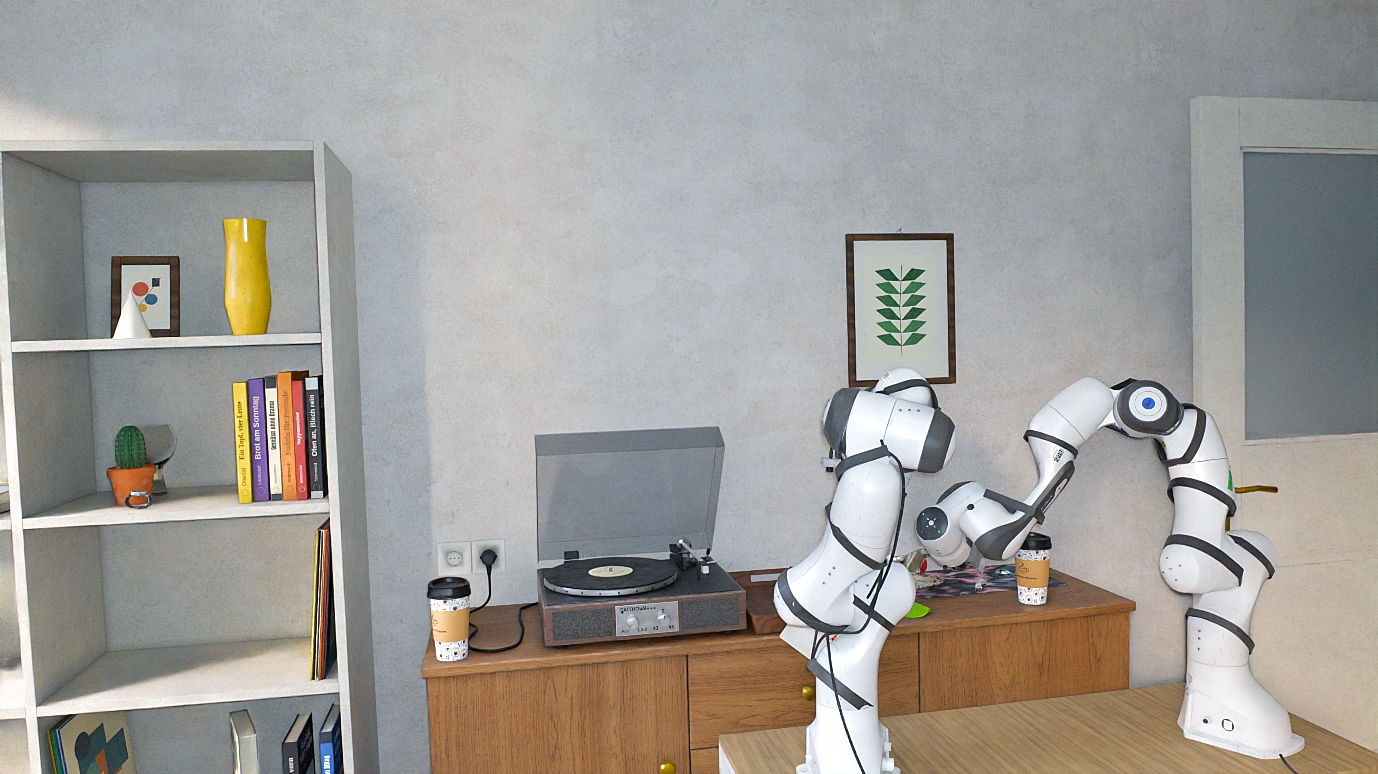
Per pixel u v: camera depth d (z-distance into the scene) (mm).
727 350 2454
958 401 2585
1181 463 1864
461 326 2322
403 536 2315
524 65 2326
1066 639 2189
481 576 2356
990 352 2598
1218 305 2521
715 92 2421
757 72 2440
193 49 2178
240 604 2229
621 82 2374
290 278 2222
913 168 2533
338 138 2249
